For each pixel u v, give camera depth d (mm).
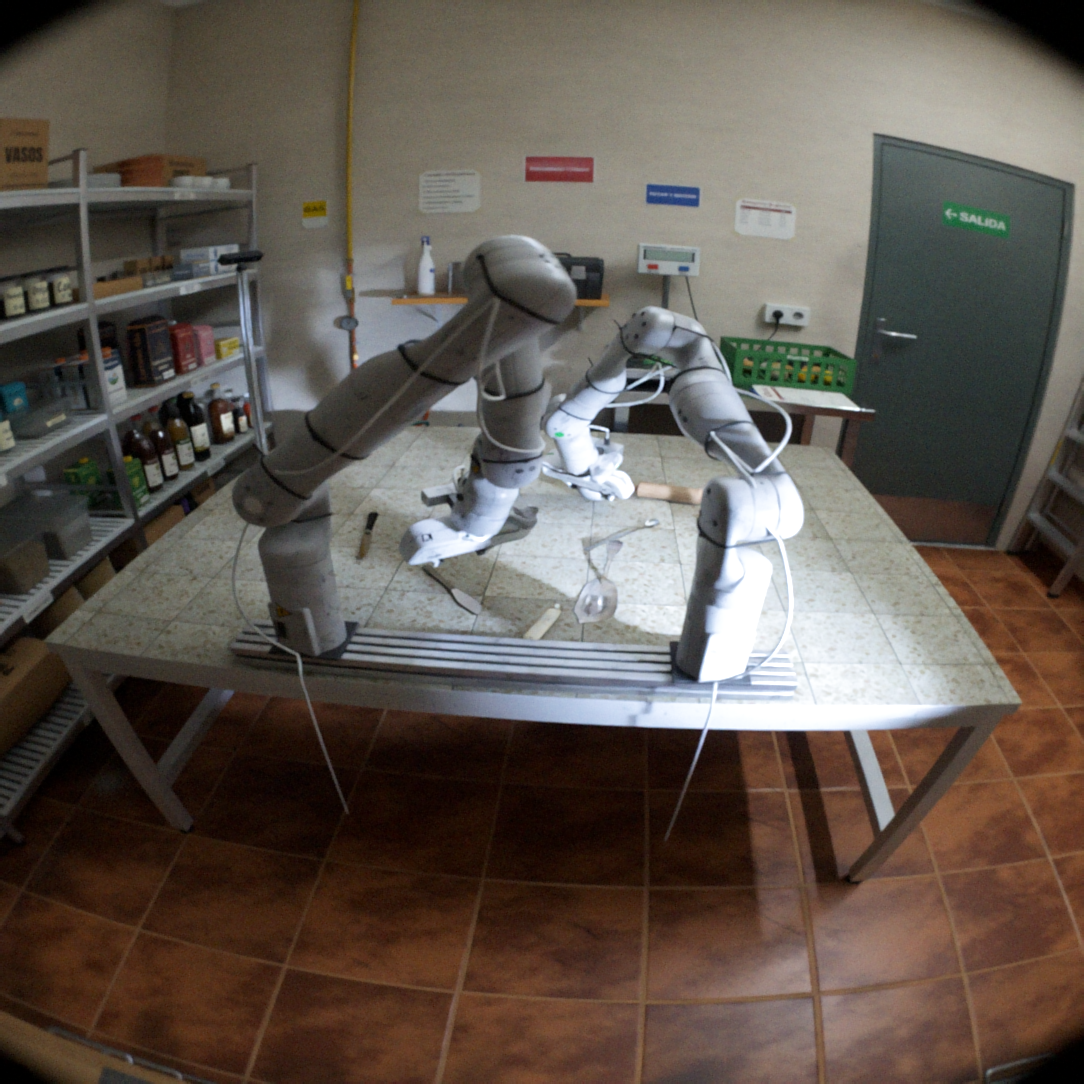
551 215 2197
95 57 1393
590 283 2105
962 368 2375
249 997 989
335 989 1037
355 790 1577
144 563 1280
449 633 1090
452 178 2129
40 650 1539
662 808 1538
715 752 1716
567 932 1203
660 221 2173
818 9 1519
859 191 1995
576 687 950
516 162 2078
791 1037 909
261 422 1708
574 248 2267
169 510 2093
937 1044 819
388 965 1107
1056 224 1919
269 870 1318
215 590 1193
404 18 1701
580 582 1241
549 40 1749
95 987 929
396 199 2191
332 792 1565
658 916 1237
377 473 1726
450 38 1760
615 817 1514
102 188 1317
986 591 2467
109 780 1519
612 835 1461
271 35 1735
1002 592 2458
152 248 2233
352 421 700
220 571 1257
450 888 1310
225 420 2356
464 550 1080
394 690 972
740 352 2114
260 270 2383
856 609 1158
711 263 2250
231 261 1406
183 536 1393
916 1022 887
